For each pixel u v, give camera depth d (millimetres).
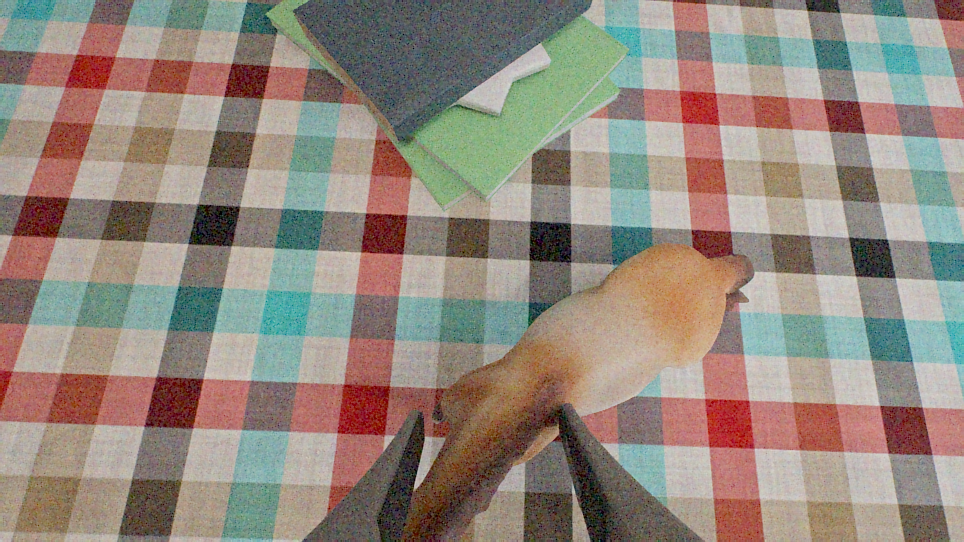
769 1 354
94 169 292
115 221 283
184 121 304
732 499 254
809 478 259
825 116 327
